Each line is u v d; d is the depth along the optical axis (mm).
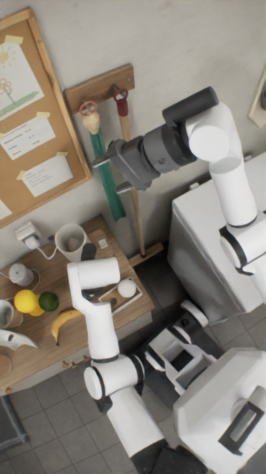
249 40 701
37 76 505
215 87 825
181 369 1038
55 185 831
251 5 588
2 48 417
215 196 1168
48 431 1606
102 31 499
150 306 1015
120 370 642
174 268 1834
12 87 495
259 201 1152
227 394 534
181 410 562
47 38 456
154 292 1892
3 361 892
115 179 998
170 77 703
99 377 612
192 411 544
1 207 777
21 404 1668
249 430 401
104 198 1067
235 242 578
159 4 497
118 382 627
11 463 1529
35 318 1016
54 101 580
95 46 522
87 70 566
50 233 1071
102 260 698
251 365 554
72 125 662
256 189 1172
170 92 755
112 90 631
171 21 547
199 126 431
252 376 541
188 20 563
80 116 673
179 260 1592
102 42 522
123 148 557
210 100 432
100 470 1513
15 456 1546
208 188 1182
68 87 580
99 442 1577
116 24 498
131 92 687
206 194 1173
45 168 747
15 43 422
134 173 575
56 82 534
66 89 577
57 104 591
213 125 422
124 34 528
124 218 1302
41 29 434
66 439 1587
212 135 431
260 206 1144
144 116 792
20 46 432
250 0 573
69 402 1670
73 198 961
